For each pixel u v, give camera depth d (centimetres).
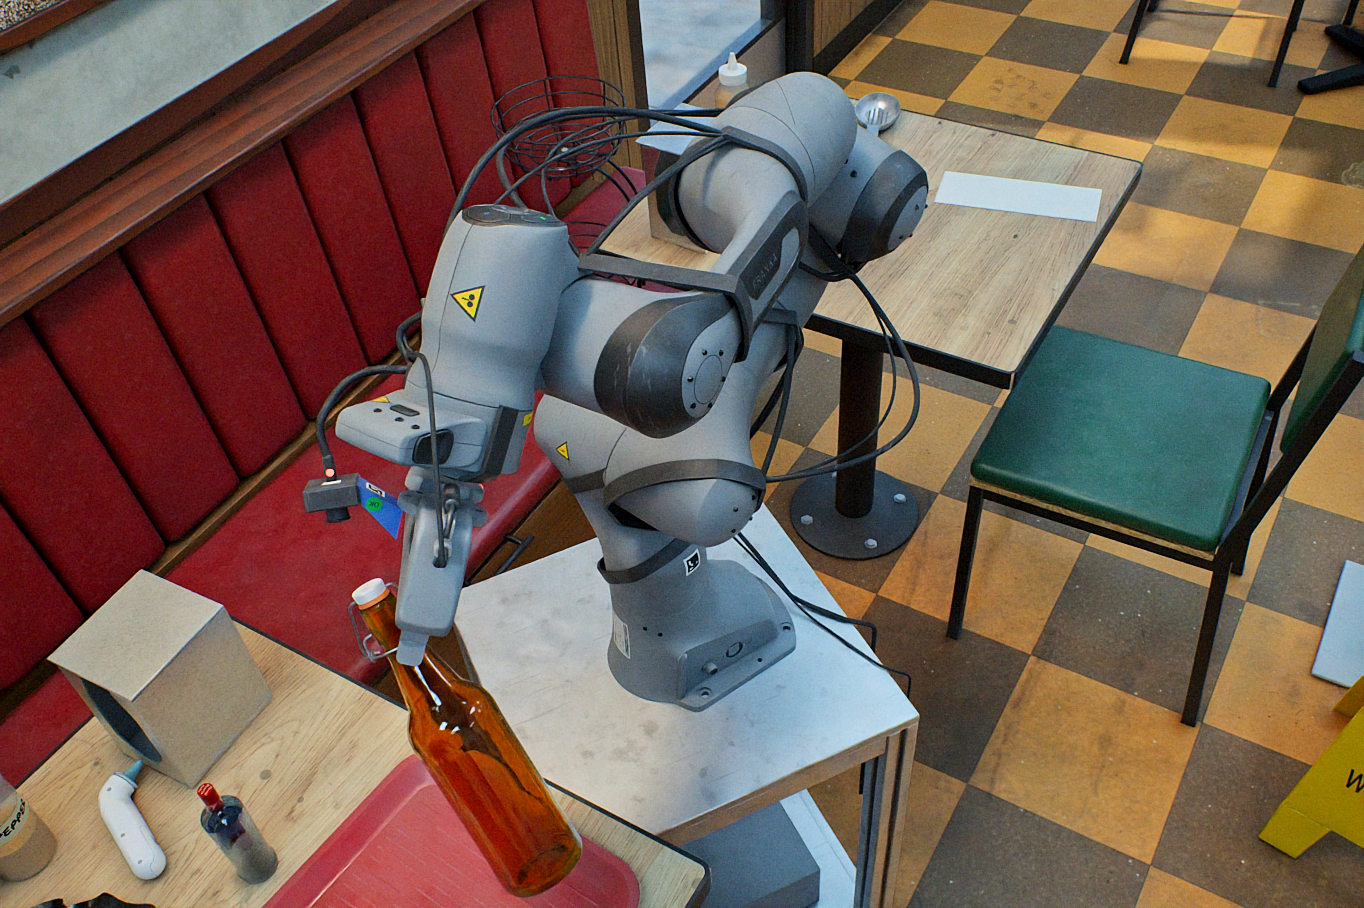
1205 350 277.5
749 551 147.4
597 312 83.8
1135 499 185.5
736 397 116.5
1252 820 197.3
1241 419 195.9
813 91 102.5
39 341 164.4
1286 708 211.3
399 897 118.1
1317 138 335.3
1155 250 304.8
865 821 155.6
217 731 129.1
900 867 195.7
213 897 119.7
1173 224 312.0
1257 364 273.0
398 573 185.9
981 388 273.6
